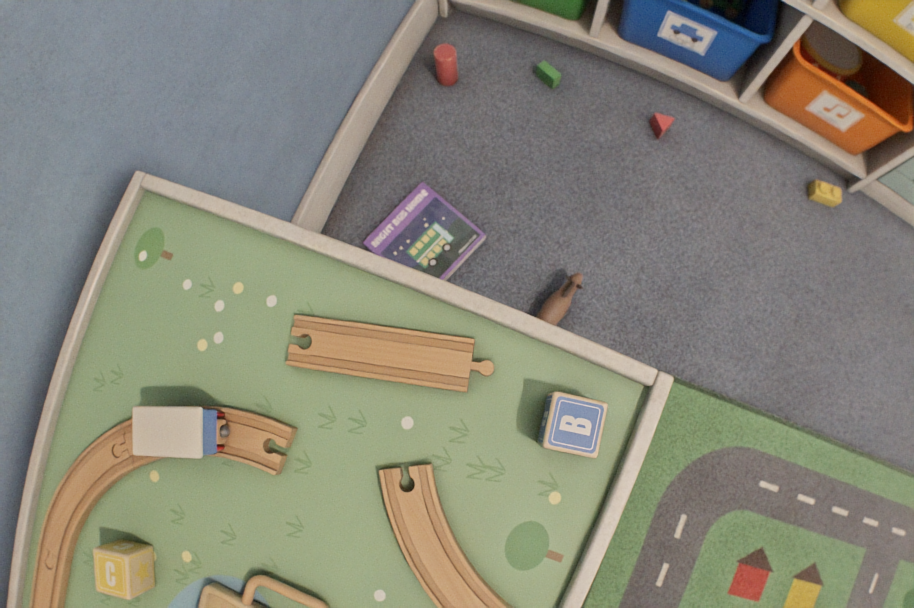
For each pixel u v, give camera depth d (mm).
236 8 421
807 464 818
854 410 829
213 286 394
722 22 646
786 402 831
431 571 366
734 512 814
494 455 384
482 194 859
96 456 374
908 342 836
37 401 384
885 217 854
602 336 841
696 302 844
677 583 807
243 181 594
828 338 838
